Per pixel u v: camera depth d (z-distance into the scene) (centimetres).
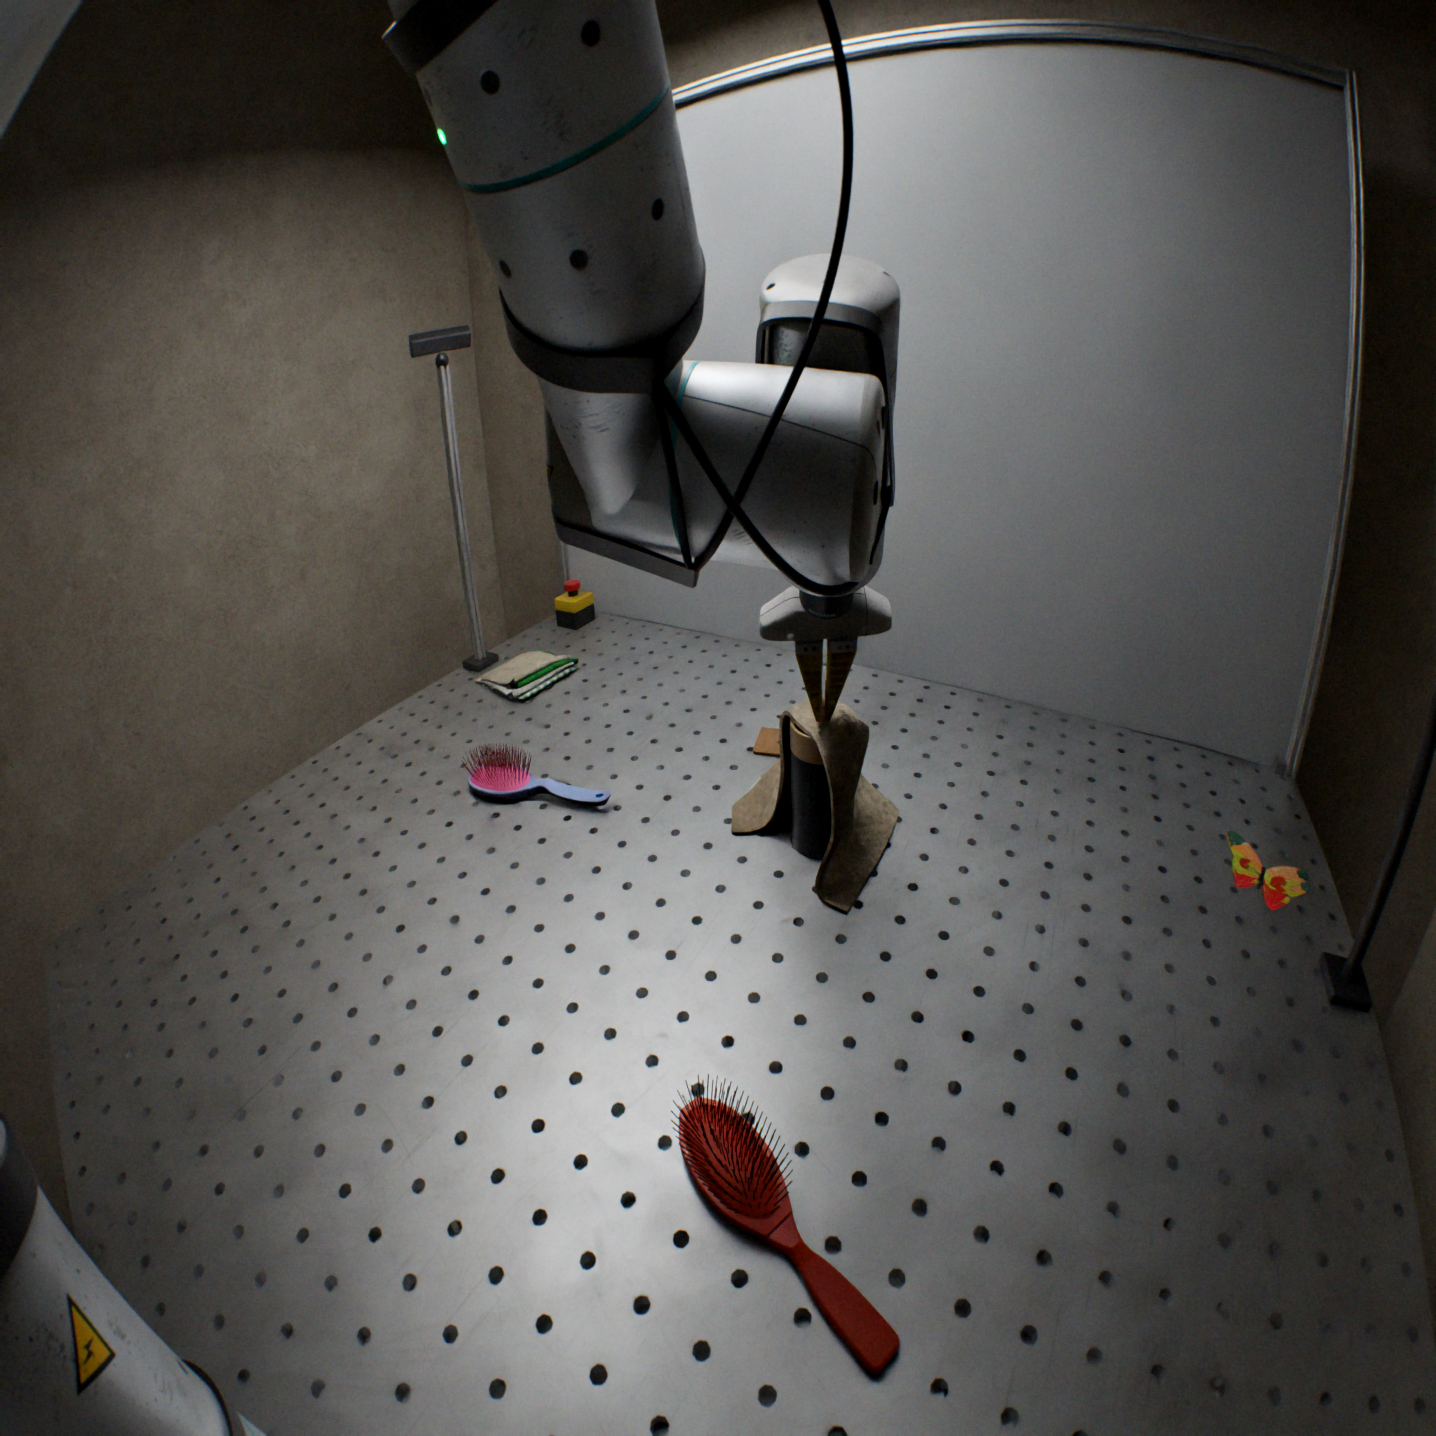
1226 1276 28.9
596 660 124.0
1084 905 61.9
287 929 63.4
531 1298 35.0
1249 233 57.9
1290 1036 42.4
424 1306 33.5
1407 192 45.3
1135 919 58.7
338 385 130.6
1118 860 66.6
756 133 91.7
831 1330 33.2
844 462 31.4
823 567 35.3
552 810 82.8
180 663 105.9
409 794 87.2
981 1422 27.0
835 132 85.3
